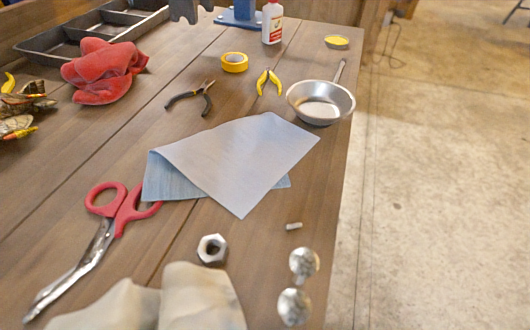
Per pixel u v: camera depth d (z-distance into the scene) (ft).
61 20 2.172
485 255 4.114
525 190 5.031
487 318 3.516
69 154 1.333
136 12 2.643
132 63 1.801
